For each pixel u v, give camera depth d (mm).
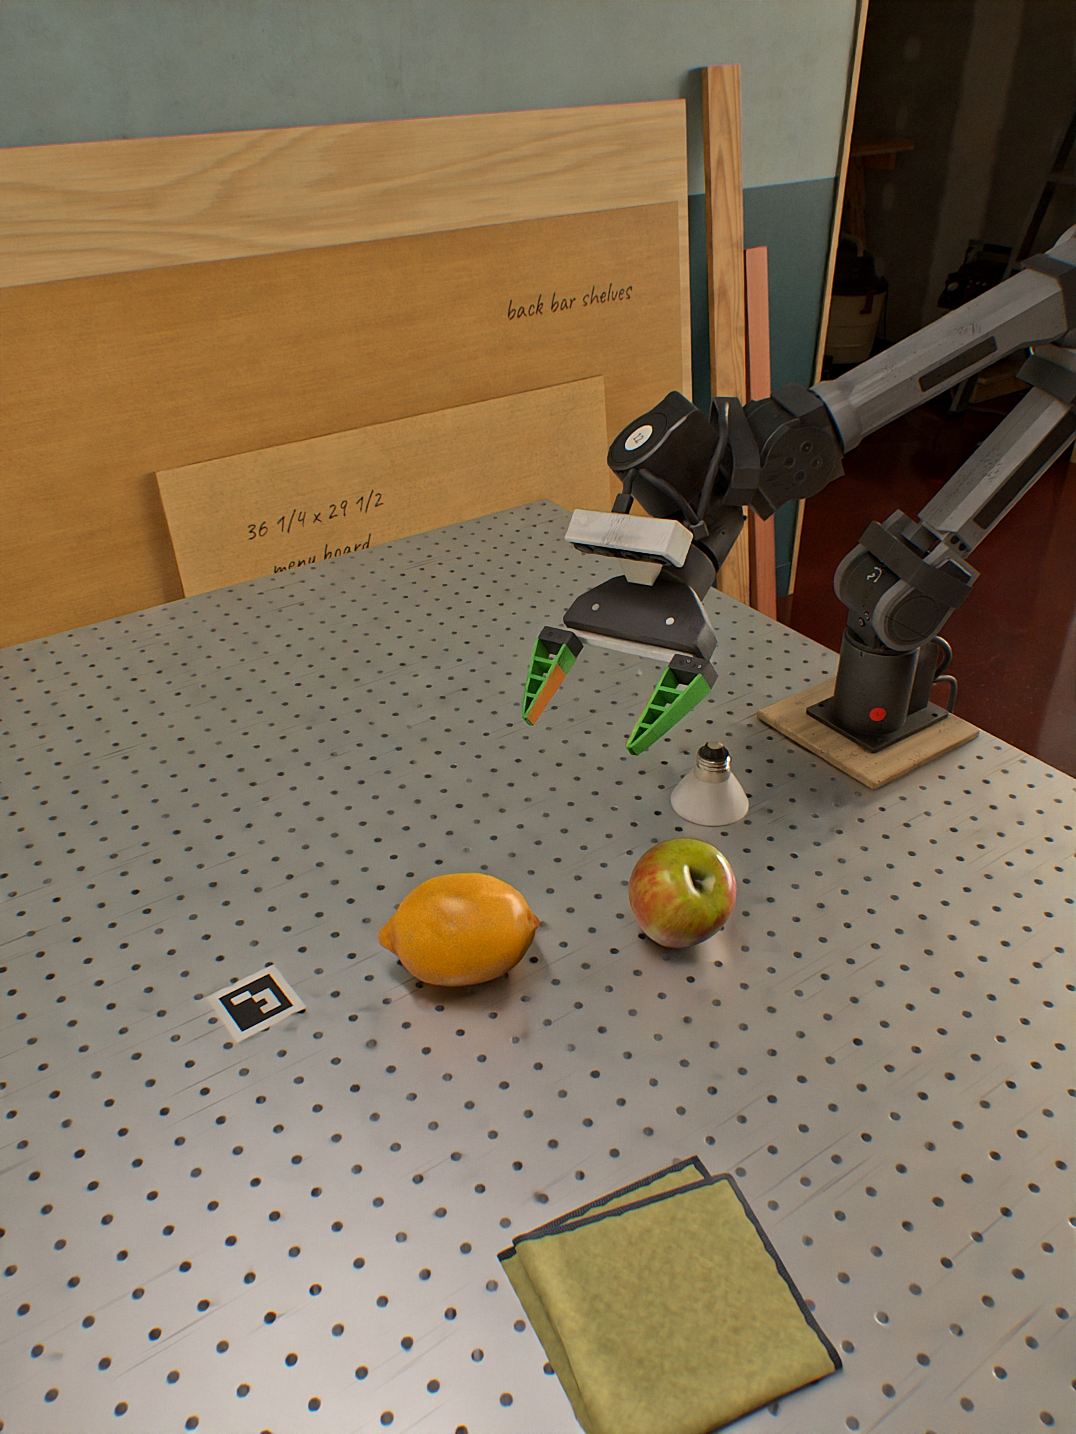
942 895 828
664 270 2296
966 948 782
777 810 914
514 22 2002
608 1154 646
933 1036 717
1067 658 2871
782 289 2660
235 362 1864
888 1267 588
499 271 2085
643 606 819
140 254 1740
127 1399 535
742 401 2576
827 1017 735
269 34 1782
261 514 1963
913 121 4968
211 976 765
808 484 830
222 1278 585
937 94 4837
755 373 2627
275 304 1871
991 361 825
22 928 805
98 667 1115
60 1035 722
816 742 979
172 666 1115
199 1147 652
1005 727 2607
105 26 1651
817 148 2532
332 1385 540
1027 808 914
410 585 1263
